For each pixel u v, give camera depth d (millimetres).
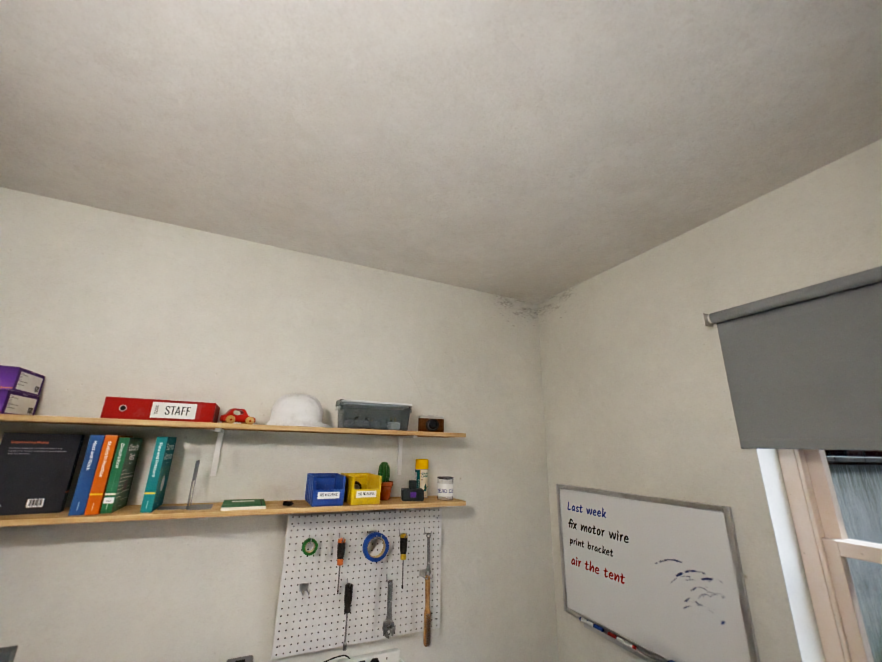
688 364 1604
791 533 1306
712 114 1104
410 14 867
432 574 1706
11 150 1311
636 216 1591
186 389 1594
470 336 2273
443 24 886
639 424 1767
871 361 1113
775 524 1281
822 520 1310
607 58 953
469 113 1120
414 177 1393
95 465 1250
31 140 1264
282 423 1512
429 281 2249
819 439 1186
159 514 1261
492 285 2302
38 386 1356
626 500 1759
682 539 1515
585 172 1347
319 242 1860
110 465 1268
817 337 1230
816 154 1240
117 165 1370
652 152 1249
